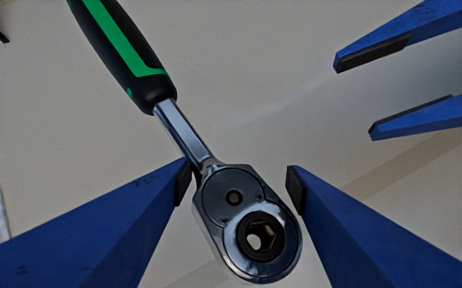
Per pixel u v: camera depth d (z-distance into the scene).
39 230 0.059
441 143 0.303
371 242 0.064
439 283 0.051
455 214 0.278
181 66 0.345
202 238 0.275
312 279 0.261
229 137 0.311
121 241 0.059
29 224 0.284
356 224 0.074
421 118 0.119
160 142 0.311
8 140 0.316
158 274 0.265
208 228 0.115
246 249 0.113
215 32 0.361
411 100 0.322
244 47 0.352
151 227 0.081
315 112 0.319
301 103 0.324
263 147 0.306
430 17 0.131
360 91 0.327
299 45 0.351
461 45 0.346
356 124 0.313
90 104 0.330
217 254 0.117
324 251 0.085
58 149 0.311
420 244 0.065
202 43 0.356
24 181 0.300
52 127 0.321
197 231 0.278
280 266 0.113
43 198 0.293
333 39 0.353
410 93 0.325
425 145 0.303
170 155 0.306
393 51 0.140
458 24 0.140
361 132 0.310
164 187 0.094
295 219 0.122
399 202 0.283
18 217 0.287
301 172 0.126
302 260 0.267
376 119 0.315
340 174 0.294
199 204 0.119
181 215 0.284
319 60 0.343
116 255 0.057
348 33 0.356
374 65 0.339
